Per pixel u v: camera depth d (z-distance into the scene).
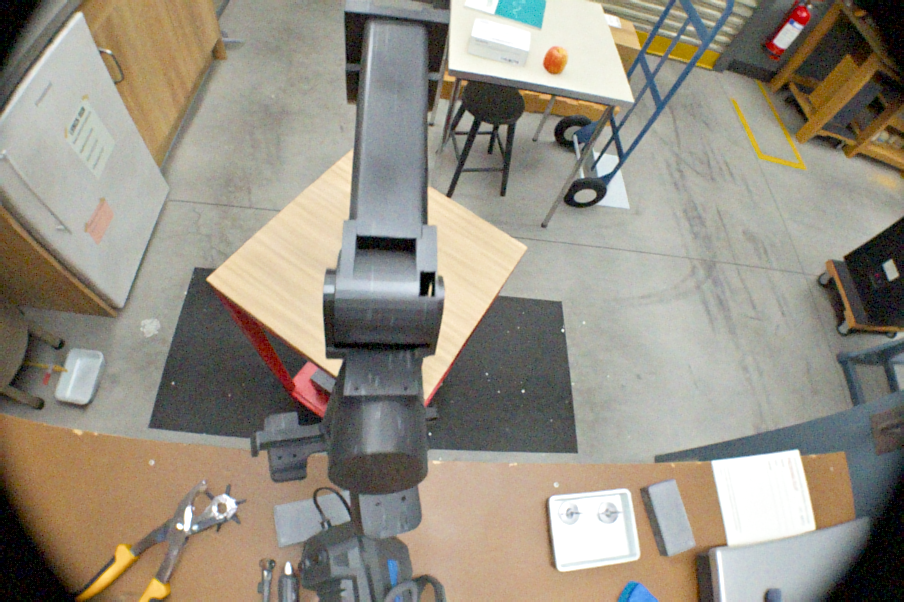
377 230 0.262
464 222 0.806
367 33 0.324
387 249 0.284
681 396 1.698
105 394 1.329
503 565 0.545
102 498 0.492
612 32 2.051
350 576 0.413
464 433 1.486
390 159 0.286
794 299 2.062
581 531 0.580
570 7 1.550
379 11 0.326
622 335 1.783
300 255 0.715
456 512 0.568
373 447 0.241
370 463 0.247
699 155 2.449
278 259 0.705
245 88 2.074
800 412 1.758
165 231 1.643
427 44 0.334
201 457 0.542
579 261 1.924
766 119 2.813
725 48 2.830
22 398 1.161
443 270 0.750
